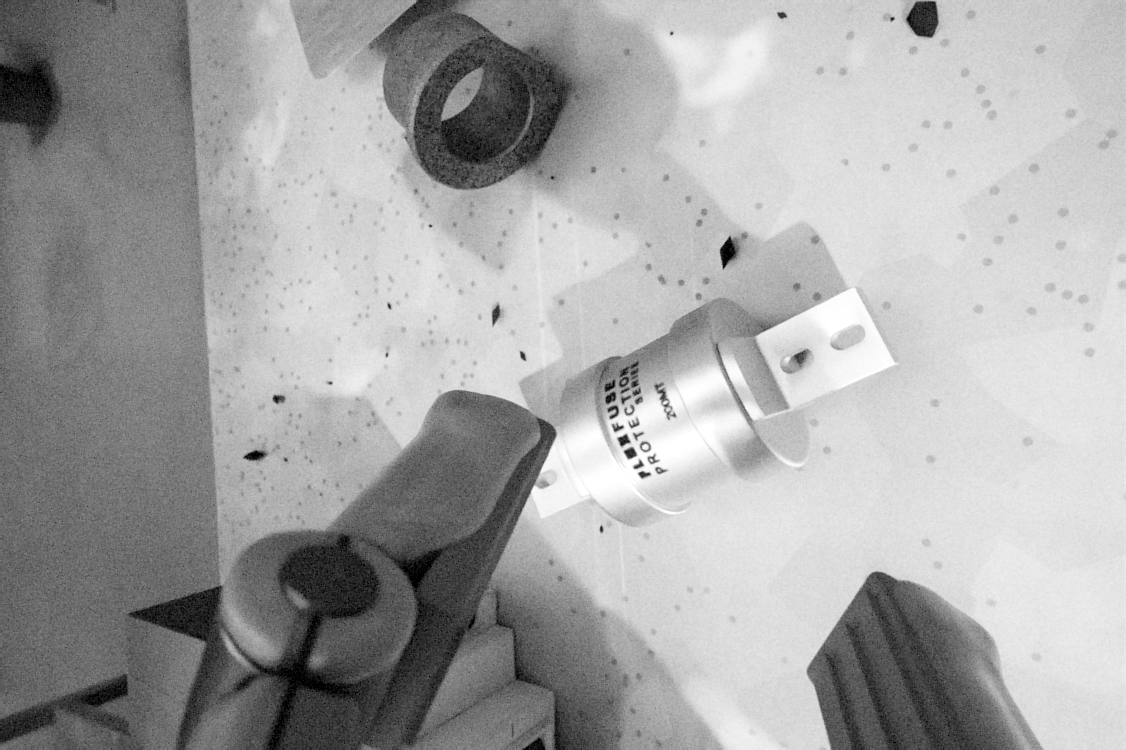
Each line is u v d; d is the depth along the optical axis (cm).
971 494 12.0
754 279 13.7
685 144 14.3
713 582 14.3
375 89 18.6
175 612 15.2
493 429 7.7
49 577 219.2
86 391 204.7
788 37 13.2
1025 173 11.4
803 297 13.2
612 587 15.5
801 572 13.4
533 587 16.5
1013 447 11.6
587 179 15.5
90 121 199.2
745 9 13.6
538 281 16.2
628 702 15.4
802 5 13.1
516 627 16.8
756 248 13.7
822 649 8.8
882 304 12.6
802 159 13.2
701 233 14.2
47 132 211.6
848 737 7.5
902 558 12.5
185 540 182.0
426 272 17.9
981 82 11.7
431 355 17.9
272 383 21.0
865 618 8.2
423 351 18.0
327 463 19.9
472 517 6.2
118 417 196.4
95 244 199.8
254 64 21.0
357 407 19.3
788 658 13.6
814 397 11.5
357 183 19.0
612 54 15.1
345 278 19.4
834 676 8.3
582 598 15.9
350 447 19.4
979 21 11.7
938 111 12.0
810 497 13.3
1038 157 11.3
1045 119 11.3
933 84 12.1
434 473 6.7
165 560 186.9
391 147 18.4
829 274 13.0
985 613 11.9
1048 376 11.4
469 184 15.5
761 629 13.8
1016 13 11.4
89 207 200.8
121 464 196.4
